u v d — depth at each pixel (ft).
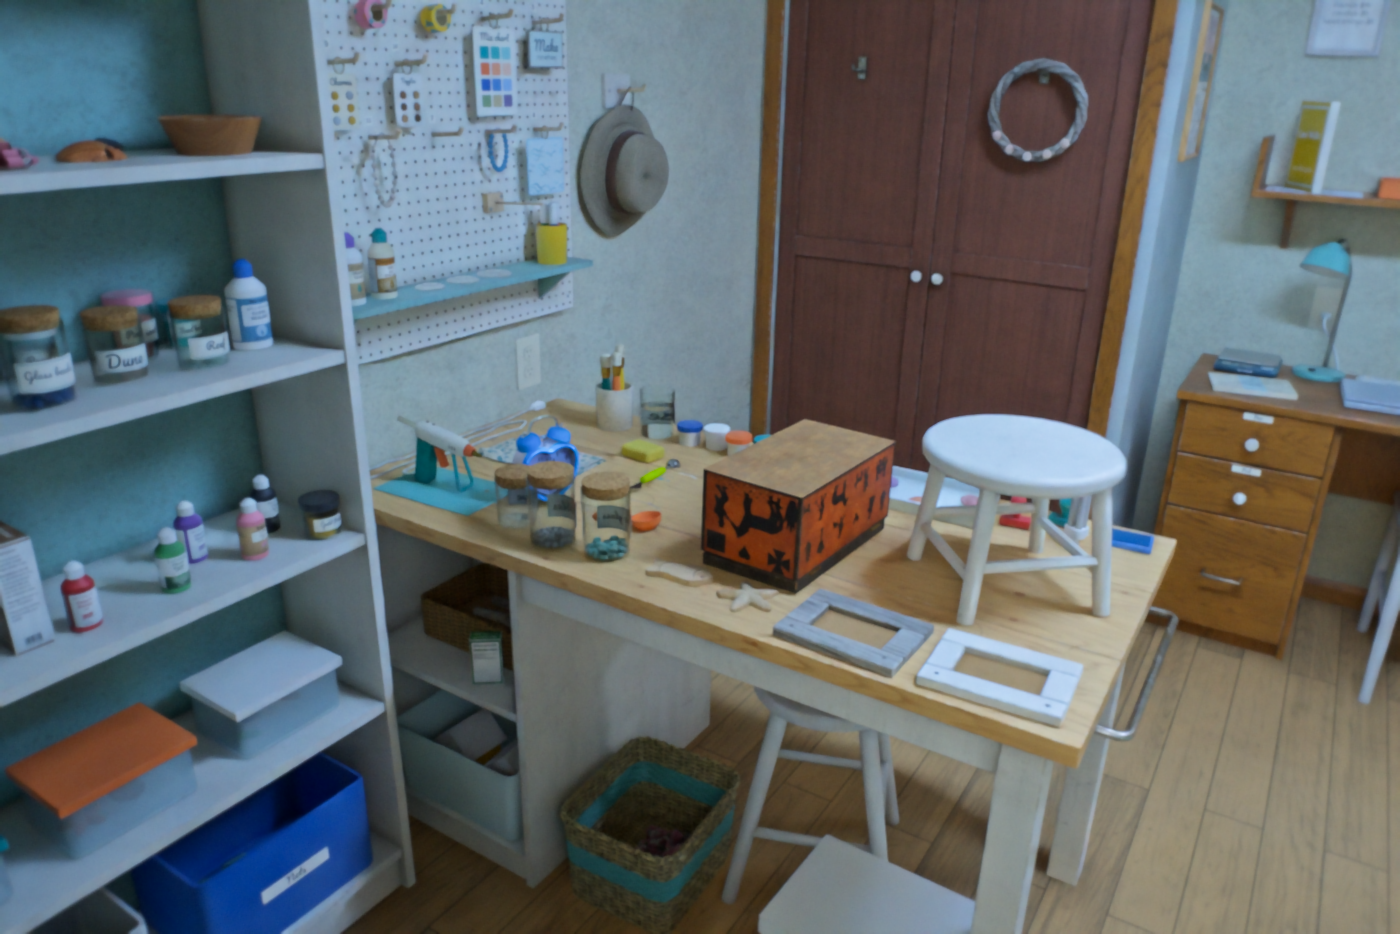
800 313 10.533
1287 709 8.538
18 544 4.229
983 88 8.865
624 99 8.097
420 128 6.390
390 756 6.121
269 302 5.421
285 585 6.194
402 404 6.854
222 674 5.610
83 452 5.021
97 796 4.694
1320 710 8.529
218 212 5.361
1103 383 8.943
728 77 9.391
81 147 4.267
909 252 9.666
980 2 8.663
